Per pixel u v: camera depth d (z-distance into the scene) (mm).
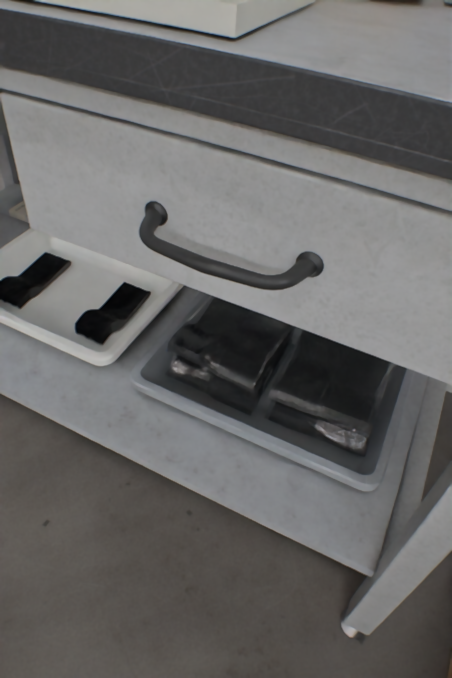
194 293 987
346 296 359
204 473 706
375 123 246
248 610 752
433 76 252
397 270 327
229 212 359
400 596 590
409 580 558
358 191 307
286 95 257
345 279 350
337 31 307
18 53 315
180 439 744
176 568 790
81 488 876
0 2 310
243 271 335
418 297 333
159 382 808
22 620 719
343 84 241
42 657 687
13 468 894
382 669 704
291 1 318
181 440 743
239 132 317
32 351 849
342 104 247
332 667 703
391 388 814
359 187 309
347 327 376
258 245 366
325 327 385
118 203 402
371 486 654
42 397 781
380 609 634
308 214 331
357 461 729
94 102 351
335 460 730
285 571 798
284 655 710
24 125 395
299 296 378
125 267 1001
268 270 376
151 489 885
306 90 251
